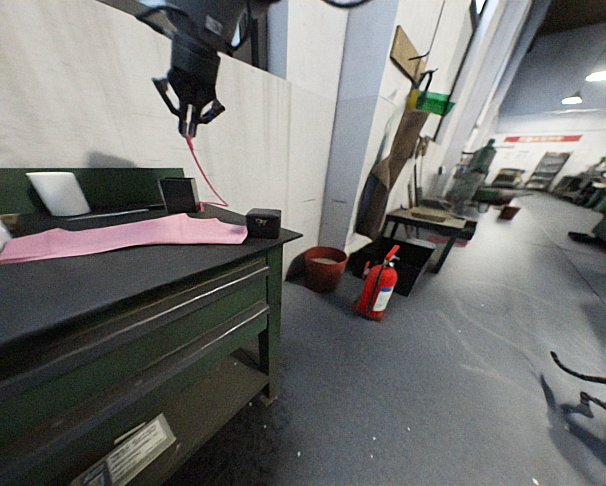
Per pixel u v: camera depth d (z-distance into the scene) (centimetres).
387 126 123.7
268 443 65.7
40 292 22.9
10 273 26.1
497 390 84.4
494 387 85.5
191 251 34.1
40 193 45.7
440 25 122.5
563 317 128.0
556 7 620.9
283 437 67.3
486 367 93.8
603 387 87.4
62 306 21.0
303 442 66.3
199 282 32.9
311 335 106.7
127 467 45.2
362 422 72.1
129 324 25.2
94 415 26.0
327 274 130.8
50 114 48.0
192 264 30.1
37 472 26.1
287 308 125.1
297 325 112.7
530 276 175.1
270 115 90.2
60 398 24.7
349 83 109.8
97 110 53.0
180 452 49.9
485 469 62.2
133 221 47.5
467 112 368.9
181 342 35.0
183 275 27.3
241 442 65.7
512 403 79.9
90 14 46.6
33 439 23.5
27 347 20.7
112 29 49.7
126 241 34.8
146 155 64.0
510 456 65.2
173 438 51.1
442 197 421.5
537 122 831.7
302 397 78.8
